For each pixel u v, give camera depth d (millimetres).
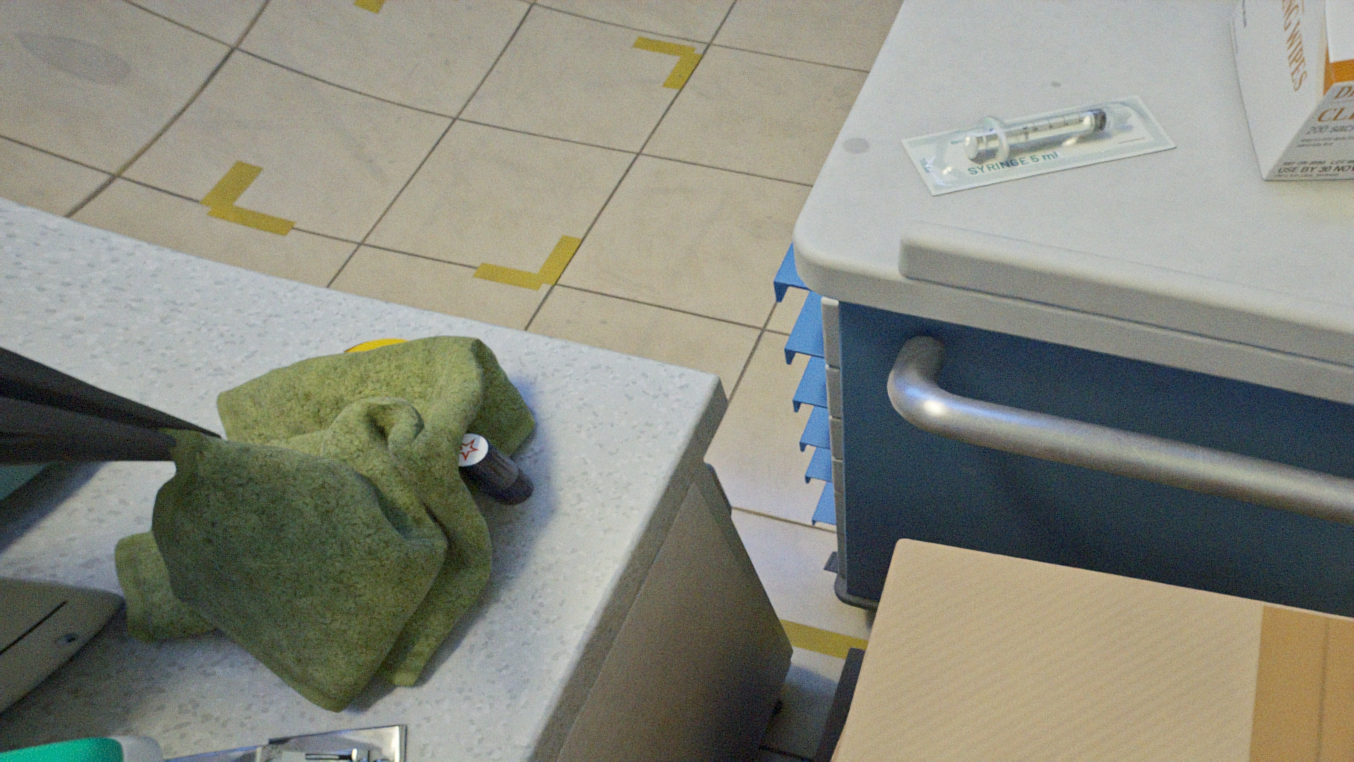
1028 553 745
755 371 1471
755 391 1455
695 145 1692
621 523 392
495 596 377
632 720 482
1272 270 374
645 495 398
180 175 1637
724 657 681
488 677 362
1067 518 637
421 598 347
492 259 1571
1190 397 429
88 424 272
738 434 1420
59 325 433
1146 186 394
